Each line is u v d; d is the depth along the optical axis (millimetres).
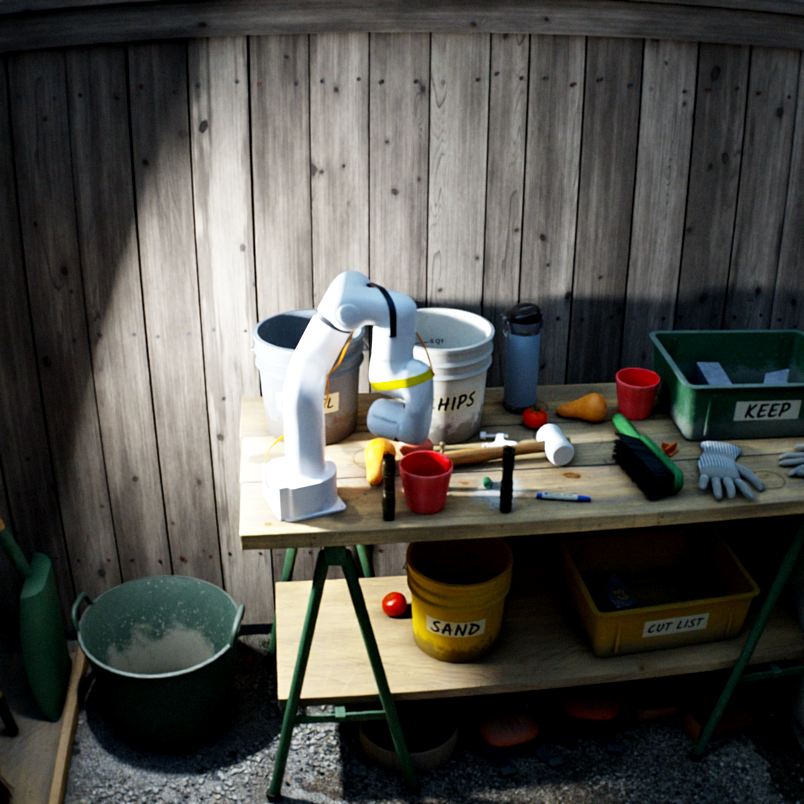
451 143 2483
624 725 2722
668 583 2788
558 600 2735
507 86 2438
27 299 2517
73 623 2559
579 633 2611
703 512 2200
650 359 2796
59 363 2601
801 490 2255
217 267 2548
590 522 2173
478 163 2512
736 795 2473
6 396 2620
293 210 2509
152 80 2331
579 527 2175
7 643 2963
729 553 2658
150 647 2841
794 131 2563
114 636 2753
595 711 2718
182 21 2265
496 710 2784
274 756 2616
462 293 2653
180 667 2881
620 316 2732
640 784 2519
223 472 2791
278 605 2701
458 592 2396
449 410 2382
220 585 2944
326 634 2600
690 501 2217
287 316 2490
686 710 2673
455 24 2344
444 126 2463
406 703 2784
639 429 2508
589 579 2767
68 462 2723
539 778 2553
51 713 2644
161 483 2797
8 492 2740
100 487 2766
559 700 2784
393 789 2520
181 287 2557
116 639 2760
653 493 2246
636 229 2631
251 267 2559
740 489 2230
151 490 2789
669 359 2504
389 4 2307
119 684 2469
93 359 2609
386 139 2463
